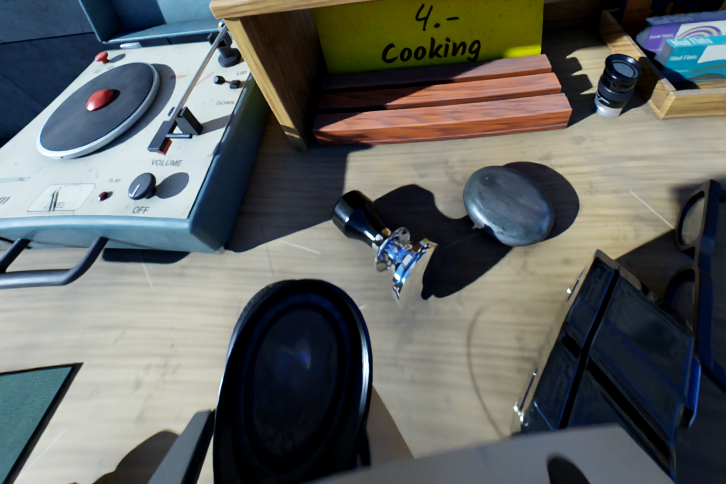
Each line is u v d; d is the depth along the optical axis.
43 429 0.256
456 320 0.252
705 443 0.200
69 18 1.068
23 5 1.046
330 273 0.297
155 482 0.072
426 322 0.255
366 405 0.077
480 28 0.429
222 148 0.351
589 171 0.326
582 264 0.265
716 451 0.198
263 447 0.073
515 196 0.298
